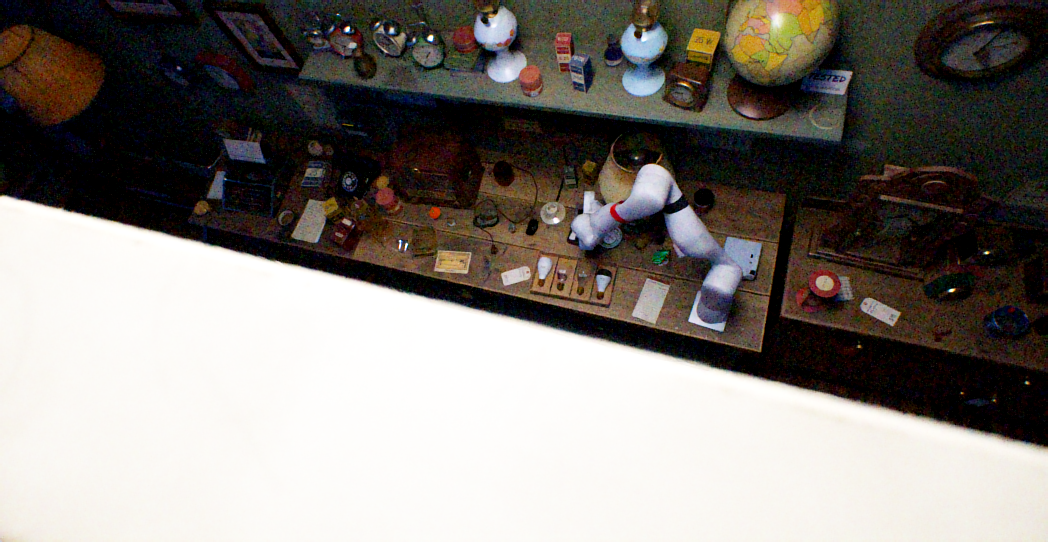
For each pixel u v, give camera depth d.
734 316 1.864
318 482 0.166
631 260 2.014
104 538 0.175
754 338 1.824
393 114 2.293
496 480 0.155
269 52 2.093
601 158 2.130
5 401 0.203
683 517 0.142
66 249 0.224
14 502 0.187
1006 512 0.128
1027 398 1.951
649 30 1.309
